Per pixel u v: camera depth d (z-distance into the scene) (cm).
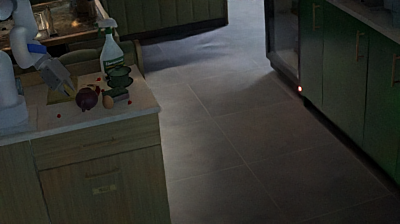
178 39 525.4
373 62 299.7
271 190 321.9
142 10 518.1
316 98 375.6
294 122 384.1
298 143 361.5
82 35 338.4
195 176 338.9
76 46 442.7
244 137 372.3
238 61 474.5
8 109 220.7
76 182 238.1
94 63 263.5
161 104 419.0
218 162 349.8
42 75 229.3
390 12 298.8
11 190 230.4
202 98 422.6
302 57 382.8
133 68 266.8
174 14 528.1
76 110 235.1
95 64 263.8
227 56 484.7
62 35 339.4
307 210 304.1
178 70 467.3
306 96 389.7
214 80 446.9
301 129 375.8
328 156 346.5
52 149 228.4
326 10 336.7
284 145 360.7
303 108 399.6
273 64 447.5
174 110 409.8
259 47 496.9
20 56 220.5
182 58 487.5
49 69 224.7
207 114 401.6
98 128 230.7
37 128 224.4
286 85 431.5
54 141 227.2
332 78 348.5
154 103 235.5
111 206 248.3
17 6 213.0
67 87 252.3
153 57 493.8
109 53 250.9
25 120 226.3
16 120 223.8
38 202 236.7
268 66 462.4
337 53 335.7
